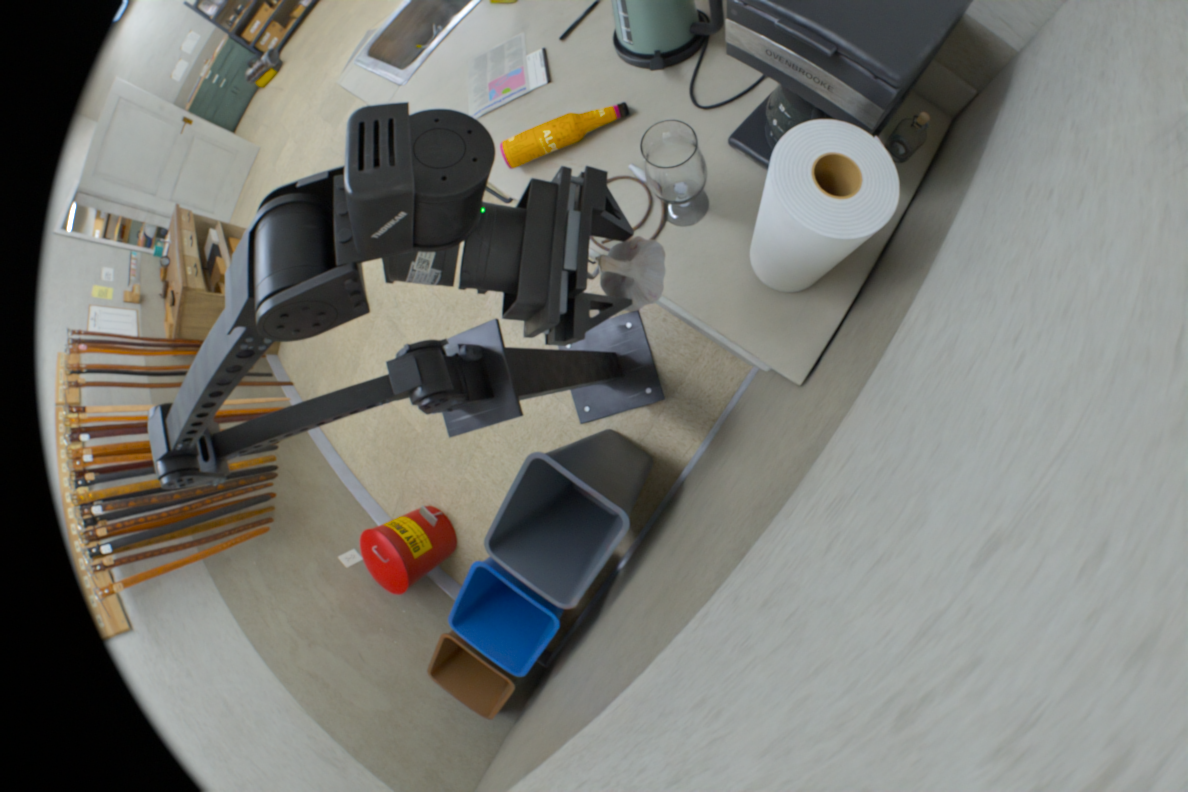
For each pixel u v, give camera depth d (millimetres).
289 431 273
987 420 163
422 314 1495
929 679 93
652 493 1462
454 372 518
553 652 1389
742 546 376
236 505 594
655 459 1467
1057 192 185
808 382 577
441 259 181
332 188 139
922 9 260
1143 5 96
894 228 588
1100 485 82
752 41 322
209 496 496
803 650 169
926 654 103
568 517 1259
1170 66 80
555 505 1273
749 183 591
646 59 588
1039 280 173
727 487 634
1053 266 165
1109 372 100
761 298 584
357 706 514
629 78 601
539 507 1175
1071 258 151
